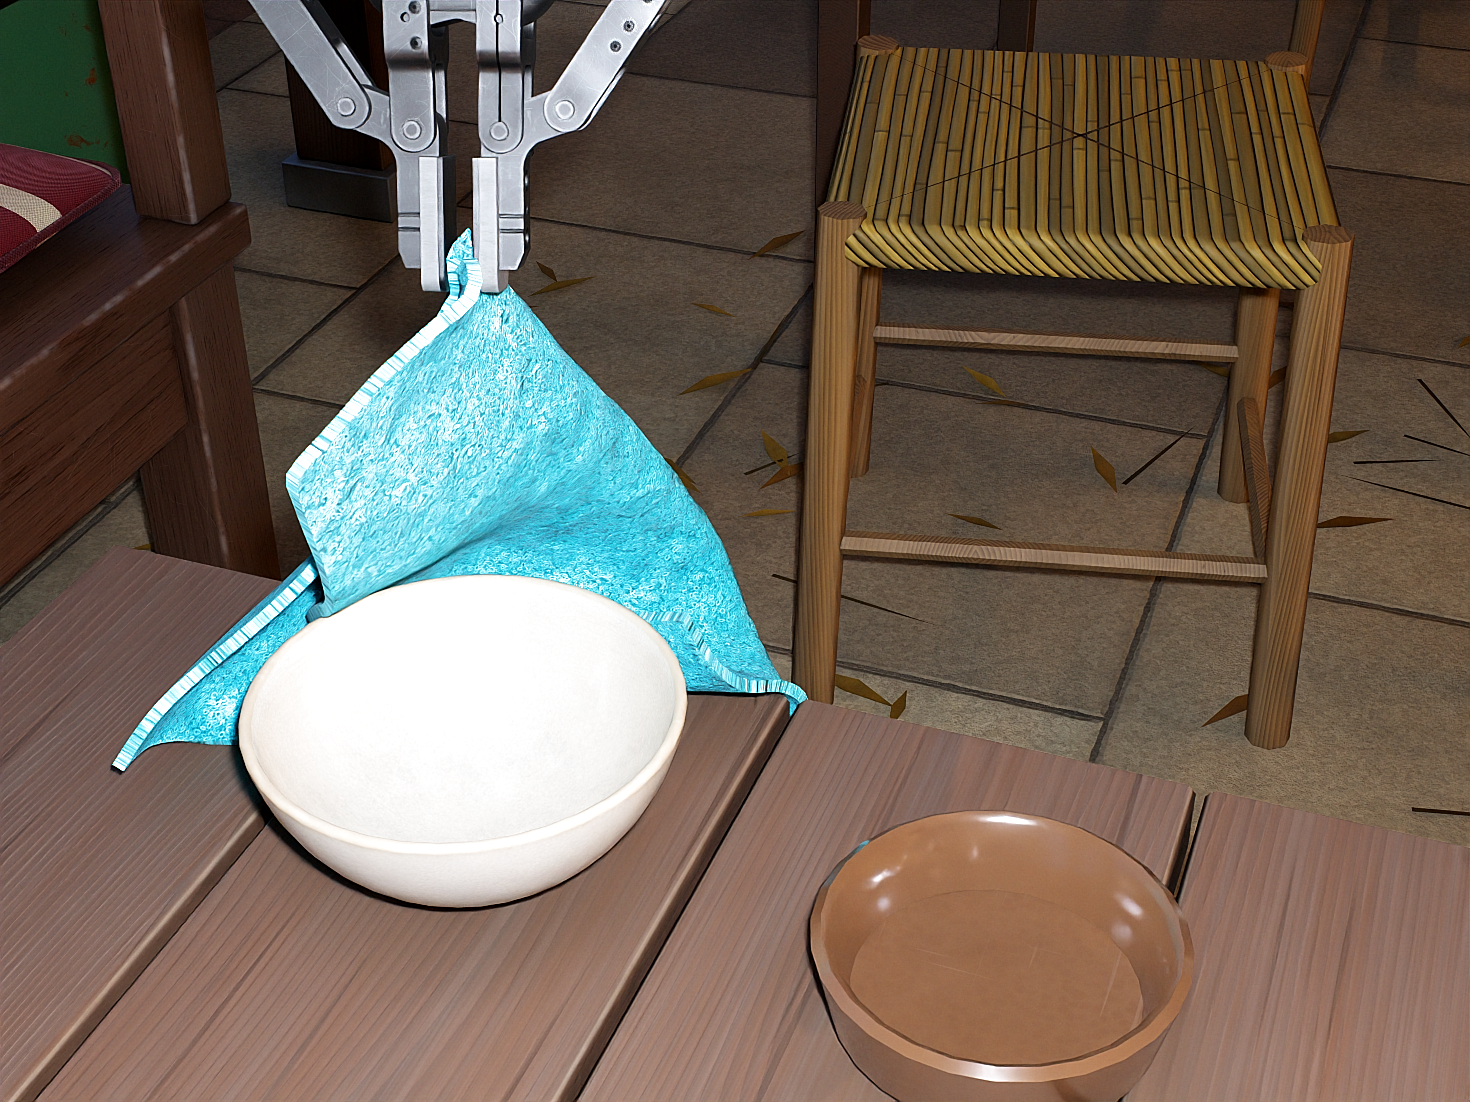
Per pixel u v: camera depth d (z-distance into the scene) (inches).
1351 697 56.66
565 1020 22.95
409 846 21.84
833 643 55.30
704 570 30.21
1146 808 25.81
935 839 23.82
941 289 77.16
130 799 26.10
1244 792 53.41
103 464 49.67
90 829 25.63
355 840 21.95
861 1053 21.72
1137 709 56.29
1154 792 26.06
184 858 25.18
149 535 63.76
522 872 22.36
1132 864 23.16
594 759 25.40
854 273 49.41
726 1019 22.95
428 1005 23.15
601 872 24.92
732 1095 22.05
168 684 28.06
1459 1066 22.31
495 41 22.16
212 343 52.38
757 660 30.39
